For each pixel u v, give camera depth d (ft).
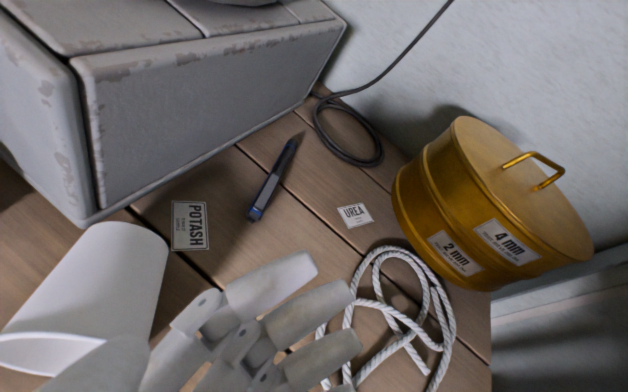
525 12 1.303
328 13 1.167
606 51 1.244
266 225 1.052
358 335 0.970
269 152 1.290
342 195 1.358
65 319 0.464
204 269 0.856
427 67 1.608
